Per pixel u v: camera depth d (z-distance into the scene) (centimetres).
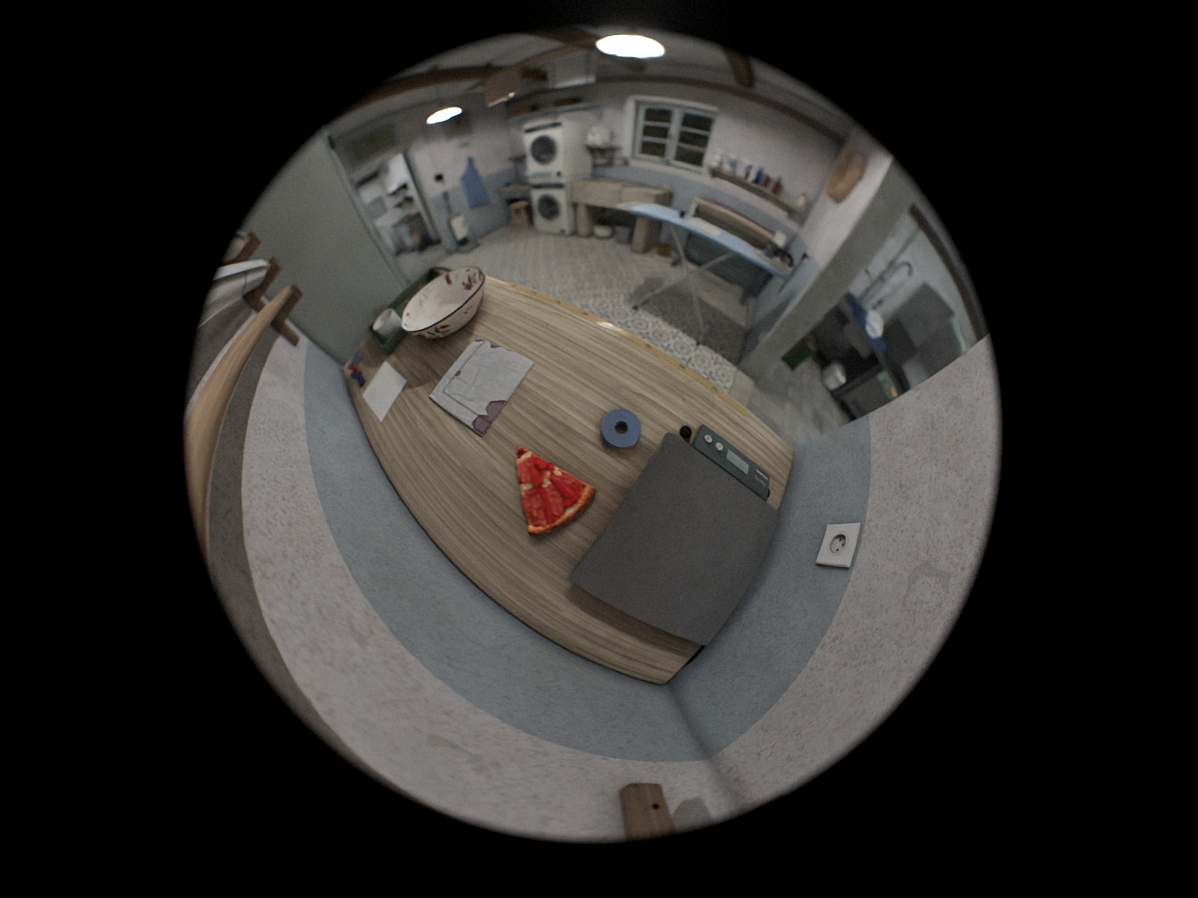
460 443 43.0
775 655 14.8
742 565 31.7
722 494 36.3
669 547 33.4
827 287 54.9
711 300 182.4
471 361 49.2
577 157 116.0
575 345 51.2
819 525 26.1
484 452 42.5
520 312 55.2
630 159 115.2
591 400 46.5
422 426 44.0
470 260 208.1
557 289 178.0
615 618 32.7
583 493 39.4
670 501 36.0
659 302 175.1
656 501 36.0
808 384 156.1
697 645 29.5
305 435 17.6
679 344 159.1
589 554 33.1
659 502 35.9
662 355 50.8
